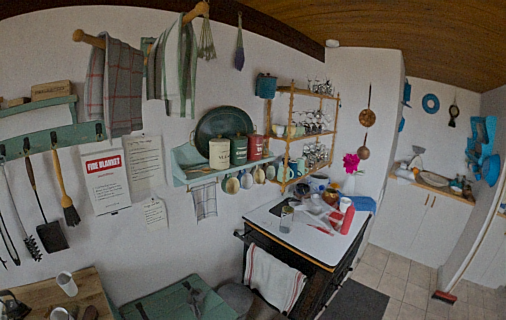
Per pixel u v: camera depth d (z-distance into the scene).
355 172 1.434
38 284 0.383
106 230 0.642
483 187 0.886
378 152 1.371
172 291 0.883
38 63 0.326
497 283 0.570
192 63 0.397
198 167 0.852
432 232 1.360
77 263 0.550
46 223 0.419
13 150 0.316
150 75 0.503
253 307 1.301
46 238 0.423
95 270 0.599
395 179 1.626
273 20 1.003
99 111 0.345
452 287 0.861
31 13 0.225
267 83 0.959
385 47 1.107
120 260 0.703
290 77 1.221
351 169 1.355
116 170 0.584
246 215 1.216
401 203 1.614
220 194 1.050
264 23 0.964
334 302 1.298
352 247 1.056
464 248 0.928
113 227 0.663
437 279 1.207
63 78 0.415
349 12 0.753
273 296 1.001
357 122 1.456
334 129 1.516
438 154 1.634
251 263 1.093
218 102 0.894
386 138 1.302
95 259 0.613
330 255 0.876
